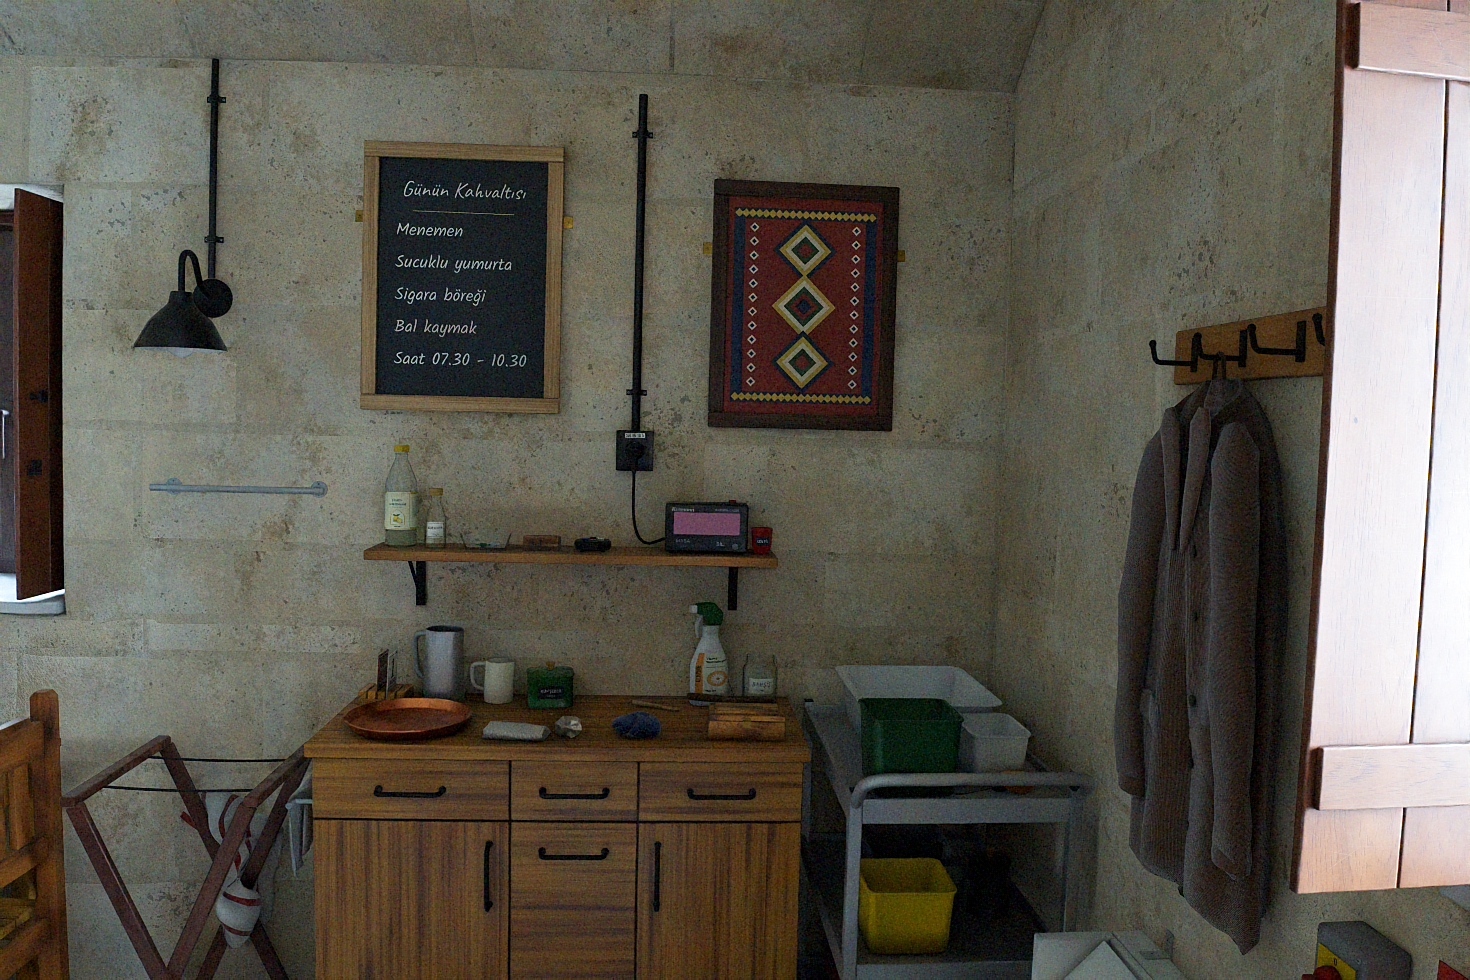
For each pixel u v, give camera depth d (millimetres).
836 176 2552
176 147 2438
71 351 2450
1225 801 1343
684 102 2516
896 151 2558
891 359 2560
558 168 2478
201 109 2437
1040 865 2283
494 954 2188
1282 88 1427
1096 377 2053
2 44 2369
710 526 2455
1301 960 1335
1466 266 961
